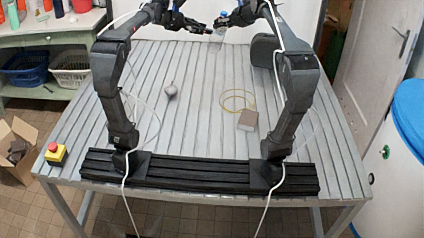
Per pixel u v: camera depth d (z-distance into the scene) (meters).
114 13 1.632
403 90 1.253
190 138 1.110
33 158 1.693
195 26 0.975
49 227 1.470
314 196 0.912
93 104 1.248
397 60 1.489
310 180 0.915
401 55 1.434
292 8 1.565
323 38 2.806
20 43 1.718
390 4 1.515
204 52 1.633
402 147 1.104
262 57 1.476
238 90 1.359
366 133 1.899
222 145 1.104
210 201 0.949
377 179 1.299
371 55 1.848
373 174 1.341
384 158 1.248
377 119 1.749
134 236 1.515
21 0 1.847
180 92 1.335
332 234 1.109
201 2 1.577
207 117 1.206
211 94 1.328
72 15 1.763
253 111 1.203
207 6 1.587
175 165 0.955
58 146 0.970
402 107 1.143
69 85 2.132
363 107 1.985
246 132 1.162
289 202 0.918
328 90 1.396
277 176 0.859
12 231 1.392
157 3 0.862
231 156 1.047
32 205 1.570
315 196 0.912
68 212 1.158
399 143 1.128
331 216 1.618
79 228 1.265
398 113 1.148
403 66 1.429
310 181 0.912
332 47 2.645
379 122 1.723
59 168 0.959
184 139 1.122
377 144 1.366
